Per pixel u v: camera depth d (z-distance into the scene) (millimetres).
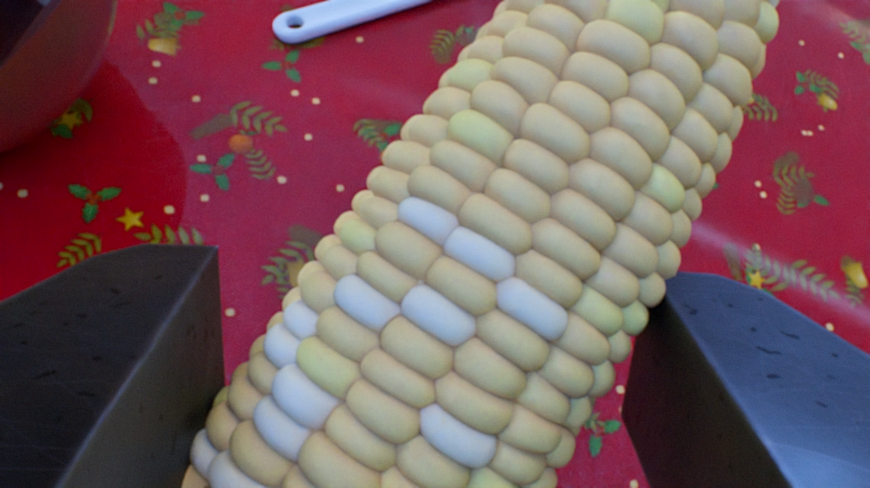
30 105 270
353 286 87
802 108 421
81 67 282
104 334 78
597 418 308
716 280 103
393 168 96
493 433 85
